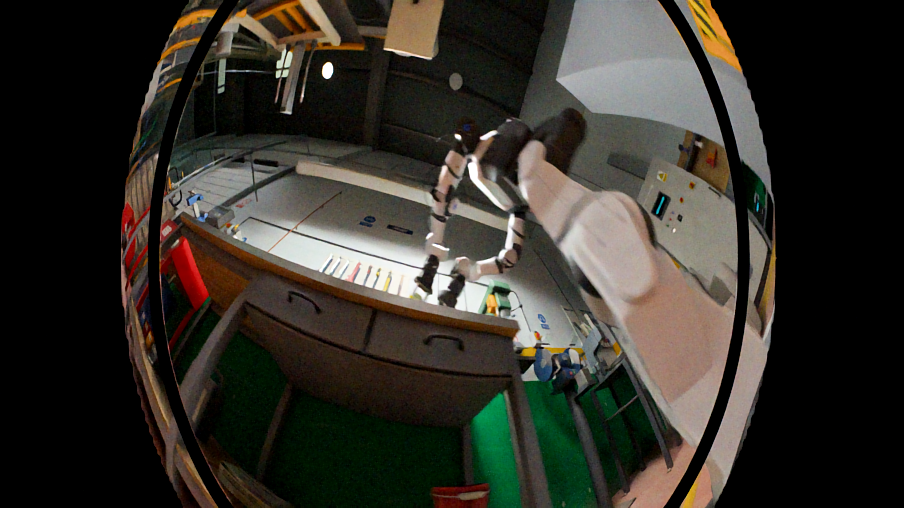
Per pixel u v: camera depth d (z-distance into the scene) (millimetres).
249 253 435
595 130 2498
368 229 2103
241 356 593
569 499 579
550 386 1208
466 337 590
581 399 1163
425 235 2436
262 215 1545
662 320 89
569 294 2536
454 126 6401
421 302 597
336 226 1928
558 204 319
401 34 888
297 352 447
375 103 5109
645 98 421
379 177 1768
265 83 4218
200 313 457
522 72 5316
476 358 538
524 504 521
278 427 473
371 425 751
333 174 1683
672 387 65
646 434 827
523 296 2089
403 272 1624
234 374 501
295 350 441
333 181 2915
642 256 116
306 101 5223
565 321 1961
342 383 533
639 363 148
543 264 3058
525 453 361
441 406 615
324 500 402
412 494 571
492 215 2007
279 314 390
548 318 1908
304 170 1612
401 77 5398
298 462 458
